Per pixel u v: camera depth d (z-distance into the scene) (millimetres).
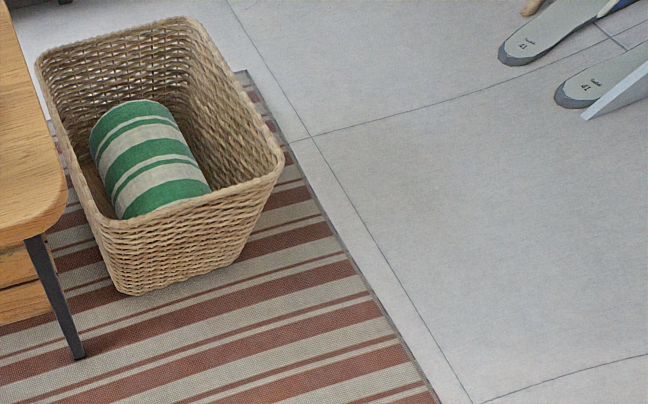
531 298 869
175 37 817
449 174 975
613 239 909
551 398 800
